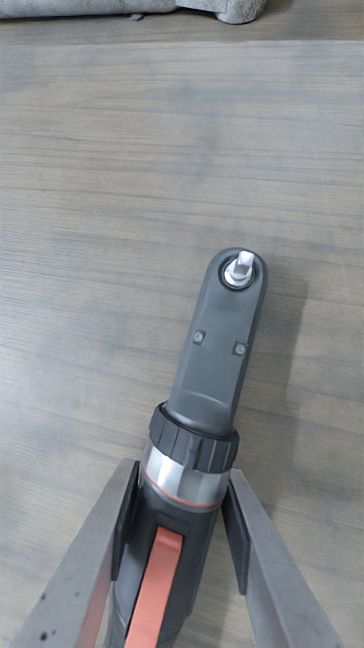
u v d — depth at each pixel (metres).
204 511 0.069
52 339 0.122
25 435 0.114
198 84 0.141
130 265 0.124
